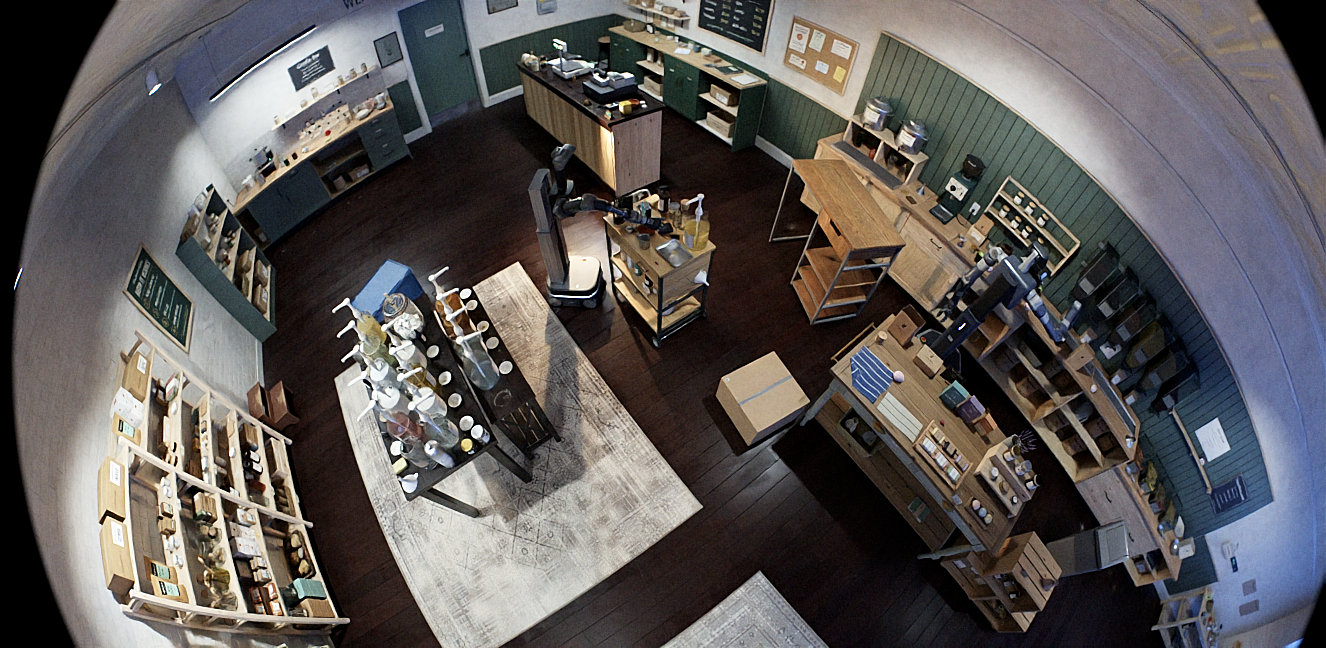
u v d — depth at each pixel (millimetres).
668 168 4460
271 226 3442
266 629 1276
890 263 2950
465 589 2290
